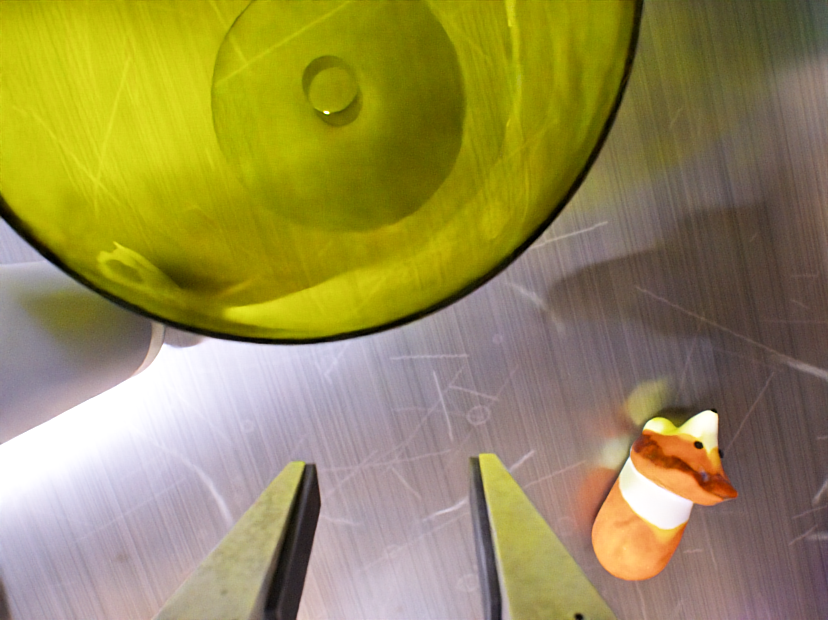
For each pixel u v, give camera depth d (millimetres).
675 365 179
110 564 180
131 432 174
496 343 175
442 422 178
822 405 183
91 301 122
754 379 181
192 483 177
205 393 173
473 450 180
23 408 98
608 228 172
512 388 178
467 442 179
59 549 178
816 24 167
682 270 175
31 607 180
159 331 151
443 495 181
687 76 167
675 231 173
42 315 105
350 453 178
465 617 188
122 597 181
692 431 163
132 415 173
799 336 180
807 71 169
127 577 180
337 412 176
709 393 181
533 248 172
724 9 165
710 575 189
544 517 184
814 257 176
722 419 182
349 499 180
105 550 179
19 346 96
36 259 166
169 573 181
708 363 179
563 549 82
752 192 173
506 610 74
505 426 179
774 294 177
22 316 100
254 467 177
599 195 171
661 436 169
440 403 177
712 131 170
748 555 189
